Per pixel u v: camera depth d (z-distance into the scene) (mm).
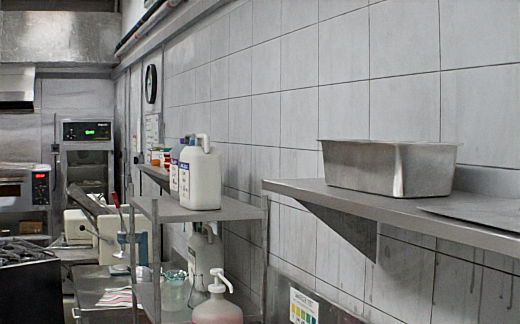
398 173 1007
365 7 1504
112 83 6770
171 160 2504
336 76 1670
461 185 1166
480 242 692
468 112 1139
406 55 1339
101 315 2673
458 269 1173
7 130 6349
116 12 6379
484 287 1093
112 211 3810
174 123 3669
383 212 907
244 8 2403
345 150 1160
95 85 6697
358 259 1570
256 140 2294
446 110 1207
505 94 1034
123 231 3401
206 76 2958
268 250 2194
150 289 2489
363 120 1536
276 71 2091
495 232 672
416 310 1313
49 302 3169
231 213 2110
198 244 2466
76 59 6030
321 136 1769
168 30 3602
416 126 1313
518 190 1008
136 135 5147
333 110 1693
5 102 6181
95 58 6105
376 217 926
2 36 5712
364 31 1515
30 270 3070
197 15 2931
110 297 2853
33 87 5609
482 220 719
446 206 858
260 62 2239
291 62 1966
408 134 1344
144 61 4738
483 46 1085
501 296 1045
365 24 1508
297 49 1917
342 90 1639
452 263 1192
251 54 2332
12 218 6431
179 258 3499
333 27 1677
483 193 1101
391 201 983
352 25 1573
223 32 2681
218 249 2483
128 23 5683
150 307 2230
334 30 1672
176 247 3687
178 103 3558
